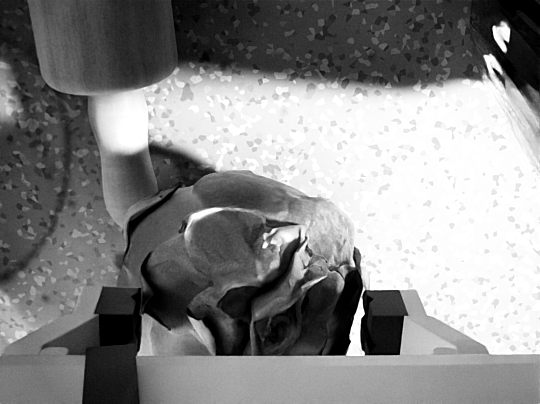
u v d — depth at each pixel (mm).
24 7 267
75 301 307
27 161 287
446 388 165
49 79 239
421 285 311
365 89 283
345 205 298
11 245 298
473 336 321
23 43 272
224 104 282
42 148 285
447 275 310
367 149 291
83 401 142
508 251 308
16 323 310
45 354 175
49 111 280
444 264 309
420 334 205
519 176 297
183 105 282
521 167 296
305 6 272
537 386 169
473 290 313
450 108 287
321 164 292
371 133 289
